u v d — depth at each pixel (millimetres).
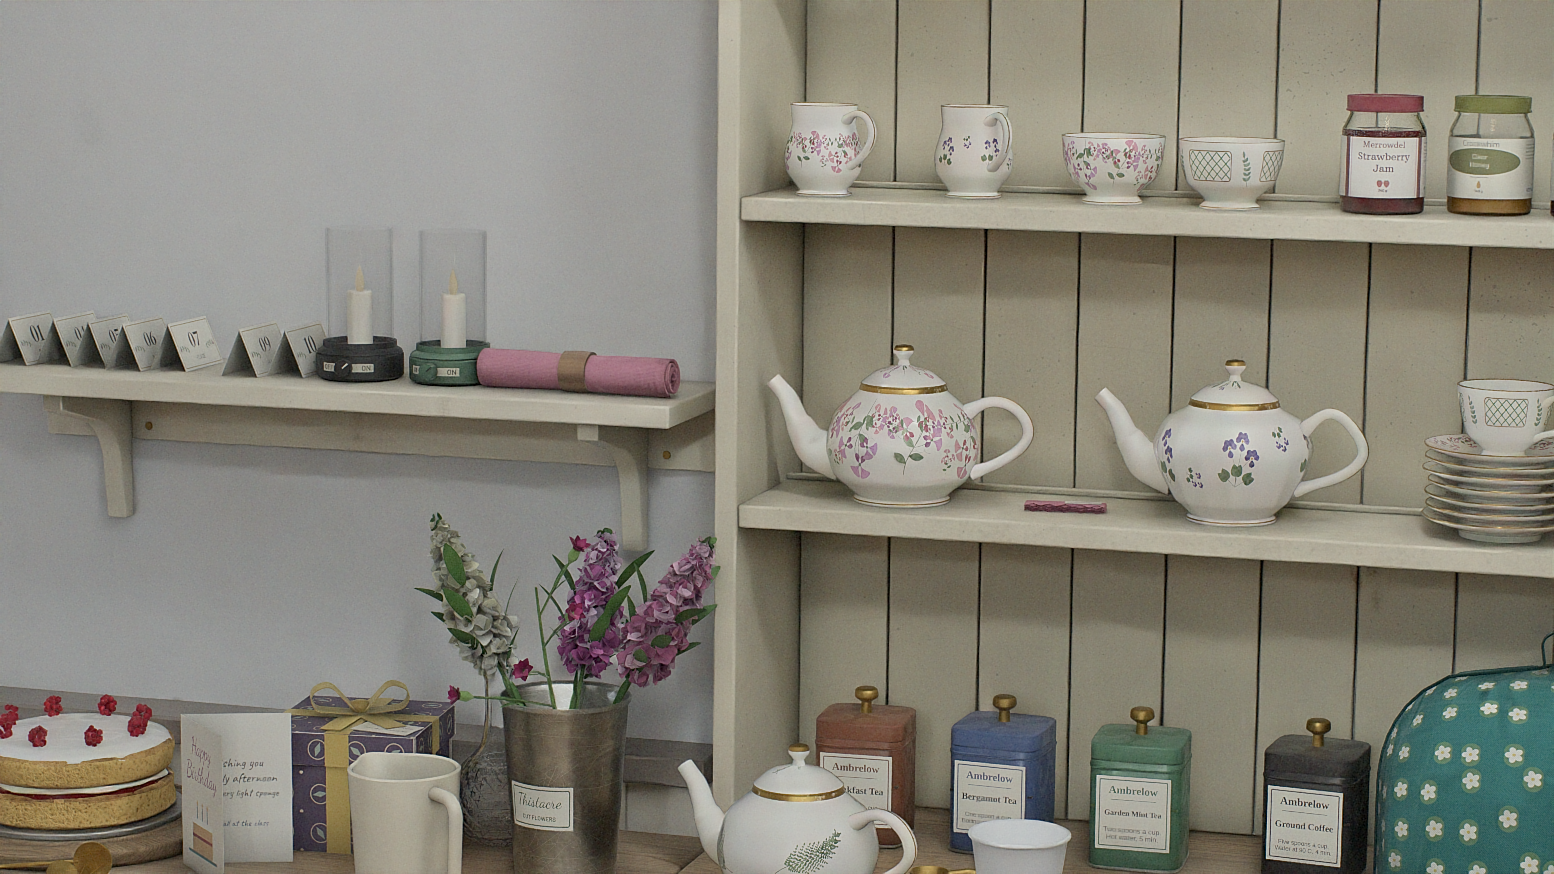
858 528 3082
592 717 3089
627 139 3330
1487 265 3090
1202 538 2990
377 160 3411
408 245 3415
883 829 3168
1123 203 3022
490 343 3403
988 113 3063
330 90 3416
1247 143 2944
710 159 3308
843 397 3288
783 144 3197
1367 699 3178
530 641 3436
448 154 3388
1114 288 3194
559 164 3355
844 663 3326
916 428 3073
